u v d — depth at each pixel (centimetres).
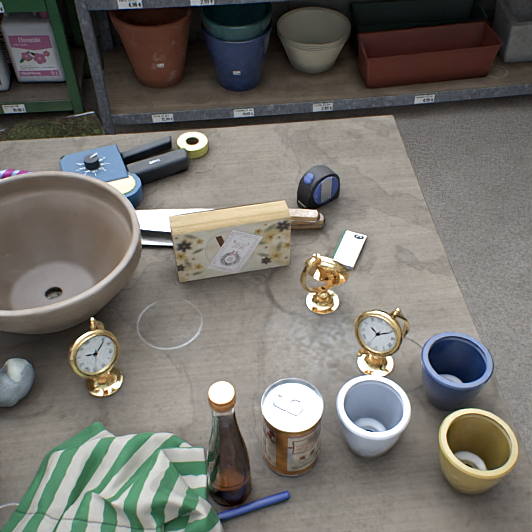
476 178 257.6
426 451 91.6
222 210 105.9
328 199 121.8
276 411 83.5
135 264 99.2
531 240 236.6
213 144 134.1
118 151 127.0
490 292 221.5
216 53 260.4
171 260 114.0
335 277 102.5
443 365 97.8
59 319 92.3
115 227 107.7
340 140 134.9
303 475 89.4
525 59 284.8
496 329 211.8
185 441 92.5
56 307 90.8
